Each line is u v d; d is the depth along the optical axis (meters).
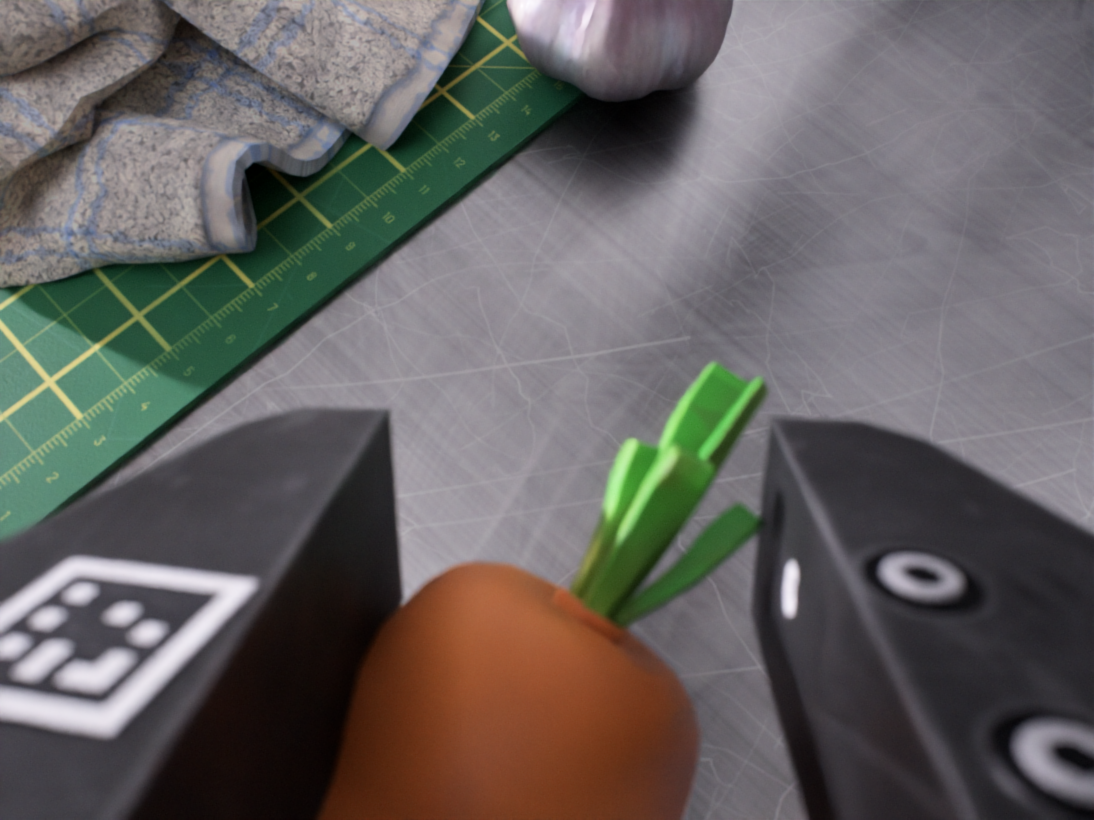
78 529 0.070
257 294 0.214
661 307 0.219
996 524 0.070
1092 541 0.068
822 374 0.214
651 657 0.092
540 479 0.202
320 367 0.211
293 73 0.211
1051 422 0.211
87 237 0.202
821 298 0.222
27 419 0.201
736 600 0.193
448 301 0.218
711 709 0.185
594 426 0.207
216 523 0.070
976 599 0.059
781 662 0.084
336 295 0.218
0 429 0.200
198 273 0.216
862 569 0.063
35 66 0.198
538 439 0.206
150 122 0.204
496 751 0.074
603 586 0.089
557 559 0.196
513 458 0.204
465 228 0.226
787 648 0.081
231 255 0.218
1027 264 0.227
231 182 0.192
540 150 0.236
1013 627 0.057
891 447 0.085
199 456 0.083
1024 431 0.210
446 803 0.073
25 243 0.207
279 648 0.063
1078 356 0.218
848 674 0.062
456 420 0.207
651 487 0.086
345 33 0.214
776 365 0.215
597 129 0.239
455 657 0.079
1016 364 0.217
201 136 0.198
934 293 0.223
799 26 0.254
